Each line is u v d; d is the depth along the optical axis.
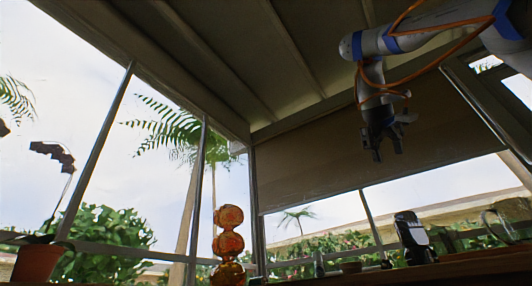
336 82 2.523
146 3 1.753
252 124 3.010
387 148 1.869
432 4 1.906
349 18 1.954
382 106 0.584
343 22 1.979
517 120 1.548
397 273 0.485
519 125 1.512
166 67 2.008
